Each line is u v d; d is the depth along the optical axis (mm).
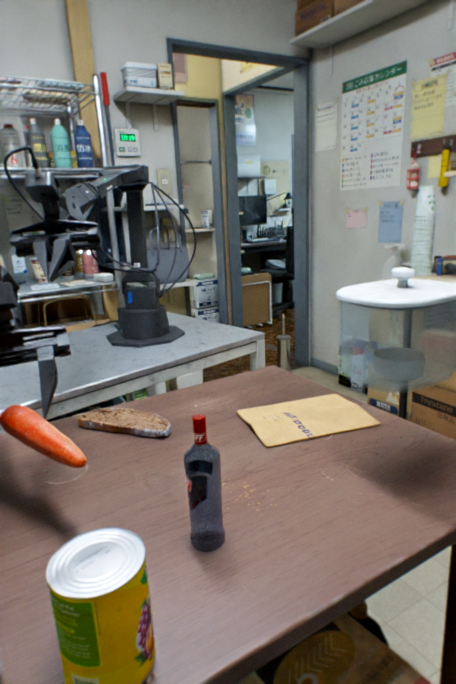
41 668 398
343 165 2667
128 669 367
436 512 569
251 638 415
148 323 1240
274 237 5144
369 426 789
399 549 512
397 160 2362
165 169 2404
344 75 2551
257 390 975
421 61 2166
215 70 3520
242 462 701
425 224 1791
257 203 5207
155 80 2112
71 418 884
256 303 4279
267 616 436
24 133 1955
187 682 380
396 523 553
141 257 1245
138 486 653
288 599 454
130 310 1265
